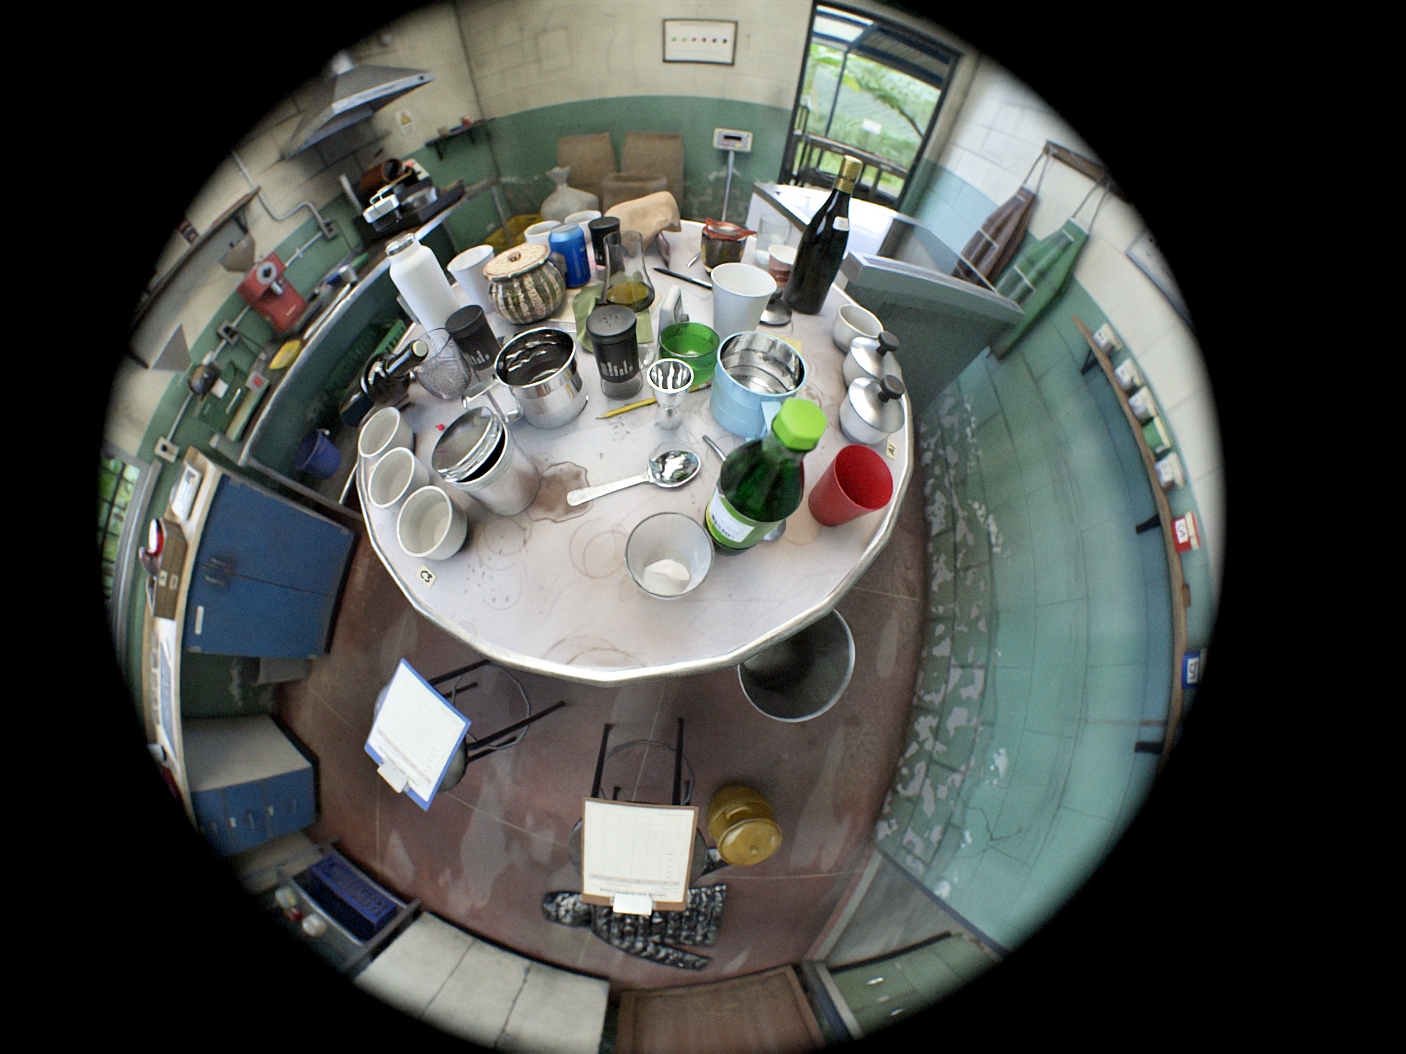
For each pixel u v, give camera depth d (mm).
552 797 945
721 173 1541
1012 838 275
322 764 849
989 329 723
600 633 334
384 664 1089
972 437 1024
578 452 405
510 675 909
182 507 344
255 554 646
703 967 547
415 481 337
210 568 434
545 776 976
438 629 1160
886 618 1170
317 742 892
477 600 343
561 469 397
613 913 698
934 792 671
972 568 932
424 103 642
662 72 841
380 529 371
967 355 879
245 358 625
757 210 841
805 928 642
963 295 572
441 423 427
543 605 343
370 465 407
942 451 1239
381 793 857
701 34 538
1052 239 348
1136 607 222
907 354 885
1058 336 495
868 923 592
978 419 985
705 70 796
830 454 405
